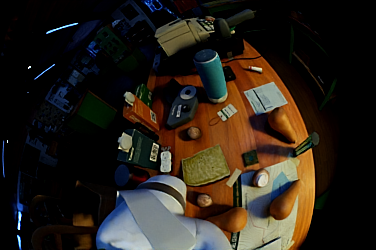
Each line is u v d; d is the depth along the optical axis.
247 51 0.383
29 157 2.937
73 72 2.931
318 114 0.392
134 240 0.051
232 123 0.319
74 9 1.424
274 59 1.004
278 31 0.998
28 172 2.648
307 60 0.385
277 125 0.192
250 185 0.213
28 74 2.015
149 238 0.052
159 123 0.484
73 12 1.522
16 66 1.091
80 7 1.526
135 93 0.514
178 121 0.397
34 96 3.628
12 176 1.758
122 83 3.247
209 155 0.311
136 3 2.880
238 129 0.300
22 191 1.992
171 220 0.074
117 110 2.626
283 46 0.901
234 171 0.257
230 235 0.168
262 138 0.244
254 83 0.317
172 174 0.355
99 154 2.272
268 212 0.141
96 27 3.693
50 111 4.466
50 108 4.468
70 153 3.532
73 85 3.463
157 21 3.707
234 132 0.304
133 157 0.311
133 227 0.061
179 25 0.350
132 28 3.724
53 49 2.449
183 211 0.107
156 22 3.751
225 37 0.248
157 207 0.088
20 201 1.610
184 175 0.314
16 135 2.514
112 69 4.958
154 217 0.075
